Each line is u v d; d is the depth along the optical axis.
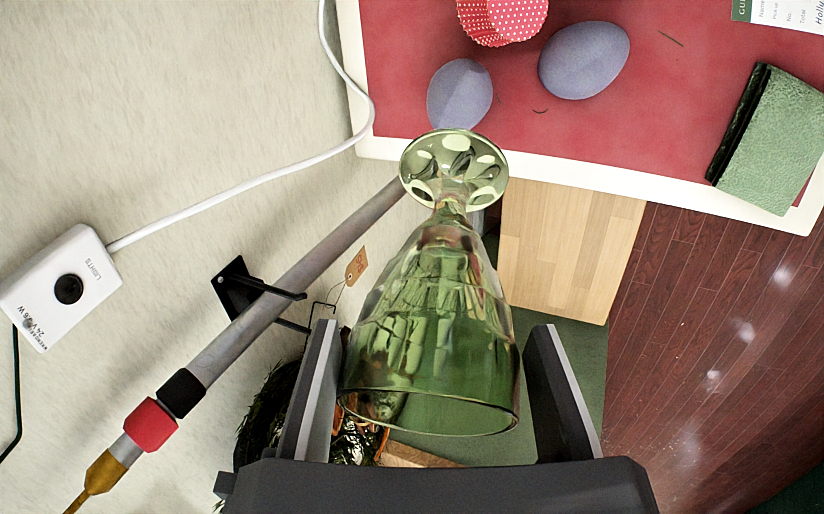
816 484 1.224
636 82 0.282
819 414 1.130
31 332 0.150
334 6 0.373
